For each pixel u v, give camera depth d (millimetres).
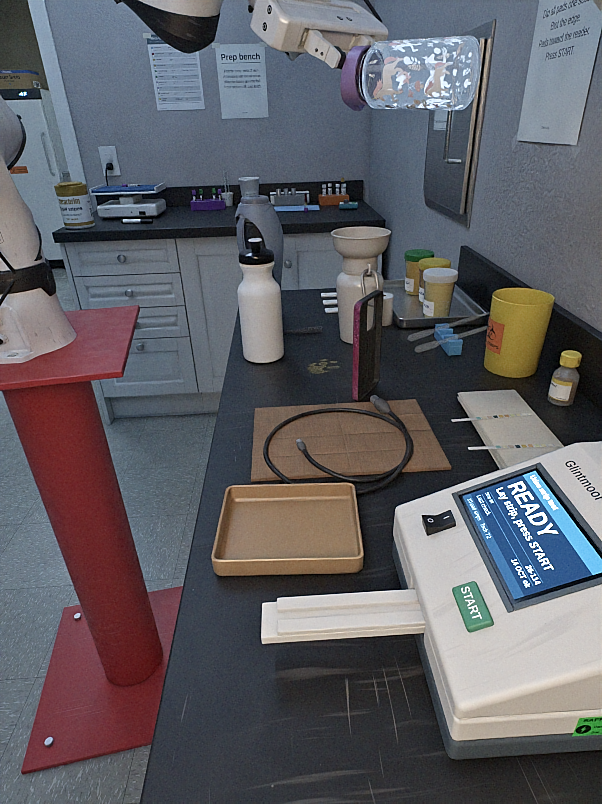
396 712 358
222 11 2162
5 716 1259
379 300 735
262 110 2345
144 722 1223
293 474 595
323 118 2375
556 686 288
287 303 1166
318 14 629
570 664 290
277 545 497
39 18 2133
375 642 406
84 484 998
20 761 1169
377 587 453
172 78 2267
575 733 312
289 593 450
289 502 553
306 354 909
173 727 354
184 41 693
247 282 823
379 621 371
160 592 1558
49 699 1279
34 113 4496
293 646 405
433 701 349
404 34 1719
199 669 390
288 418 697
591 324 751
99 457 1010
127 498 1975
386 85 600
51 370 804
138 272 2115
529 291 813
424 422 687
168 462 2177
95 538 1062
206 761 335
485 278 1088
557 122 810
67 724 1225
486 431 644
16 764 1164
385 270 2229
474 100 1107
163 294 2174
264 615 384
